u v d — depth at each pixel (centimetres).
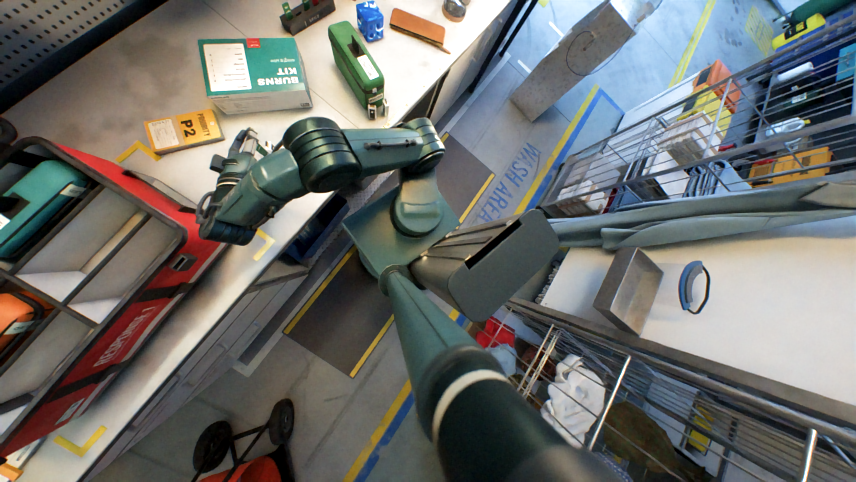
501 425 6.6
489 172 176.2
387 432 138.2
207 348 66.6
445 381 9.6
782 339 52.3
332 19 66.0
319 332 134.9
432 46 73.4
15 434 31.6
